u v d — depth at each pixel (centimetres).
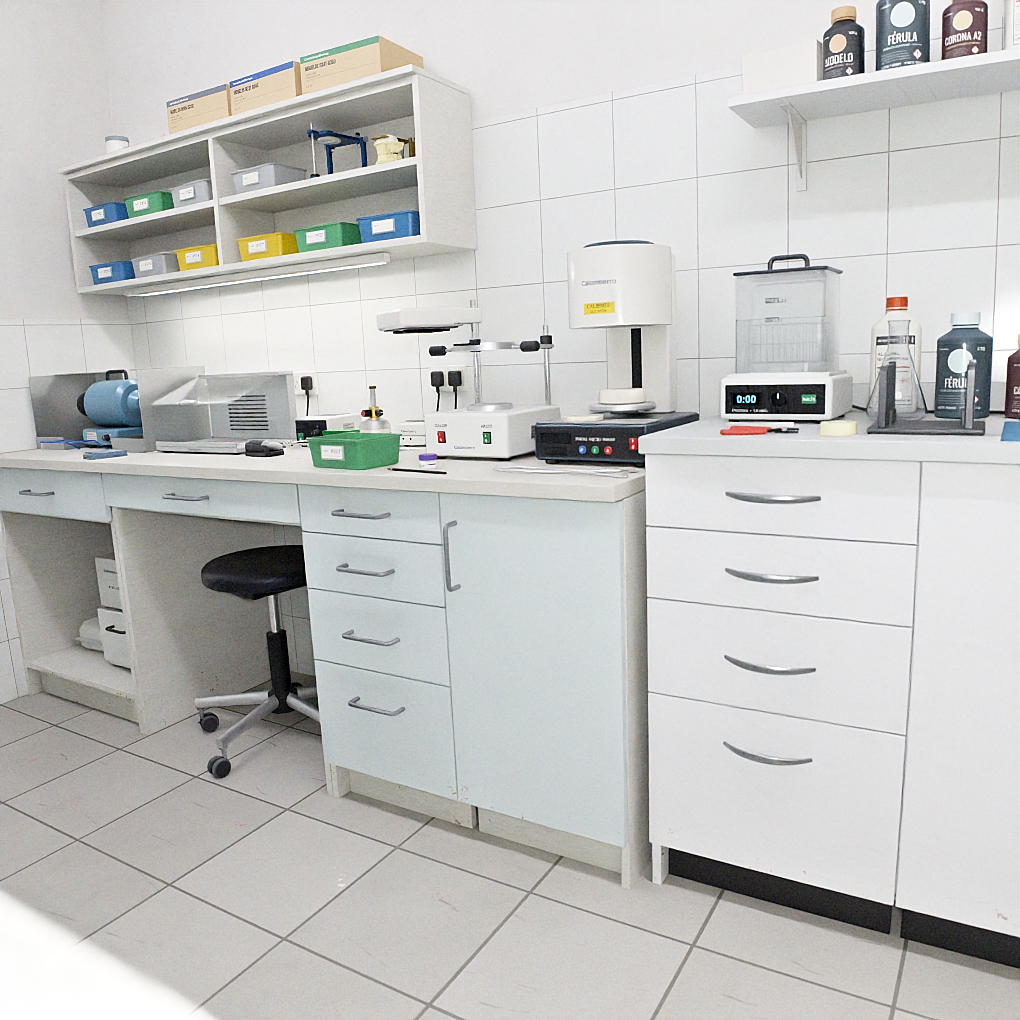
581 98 191.9
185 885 164.3
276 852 175.1
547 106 196.6
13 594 260.2
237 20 242.6
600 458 162.6
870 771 132.1
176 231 268.0
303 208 239.5
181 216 242.3
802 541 131.3
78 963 17.3
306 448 224.6
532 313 208.9
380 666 178.4
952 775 125.5
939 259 160.3
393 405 237.1
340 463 176.9
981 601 119.2
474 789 171.0
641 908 152.4
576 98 193.4
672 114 181.8
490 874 164.9
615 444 160.3
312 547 182.5
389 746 181.5
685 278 187.2
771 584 135.1
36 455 242.5
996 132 151.2
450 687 169.8
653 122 184.3
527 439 182.2
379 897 158.9
